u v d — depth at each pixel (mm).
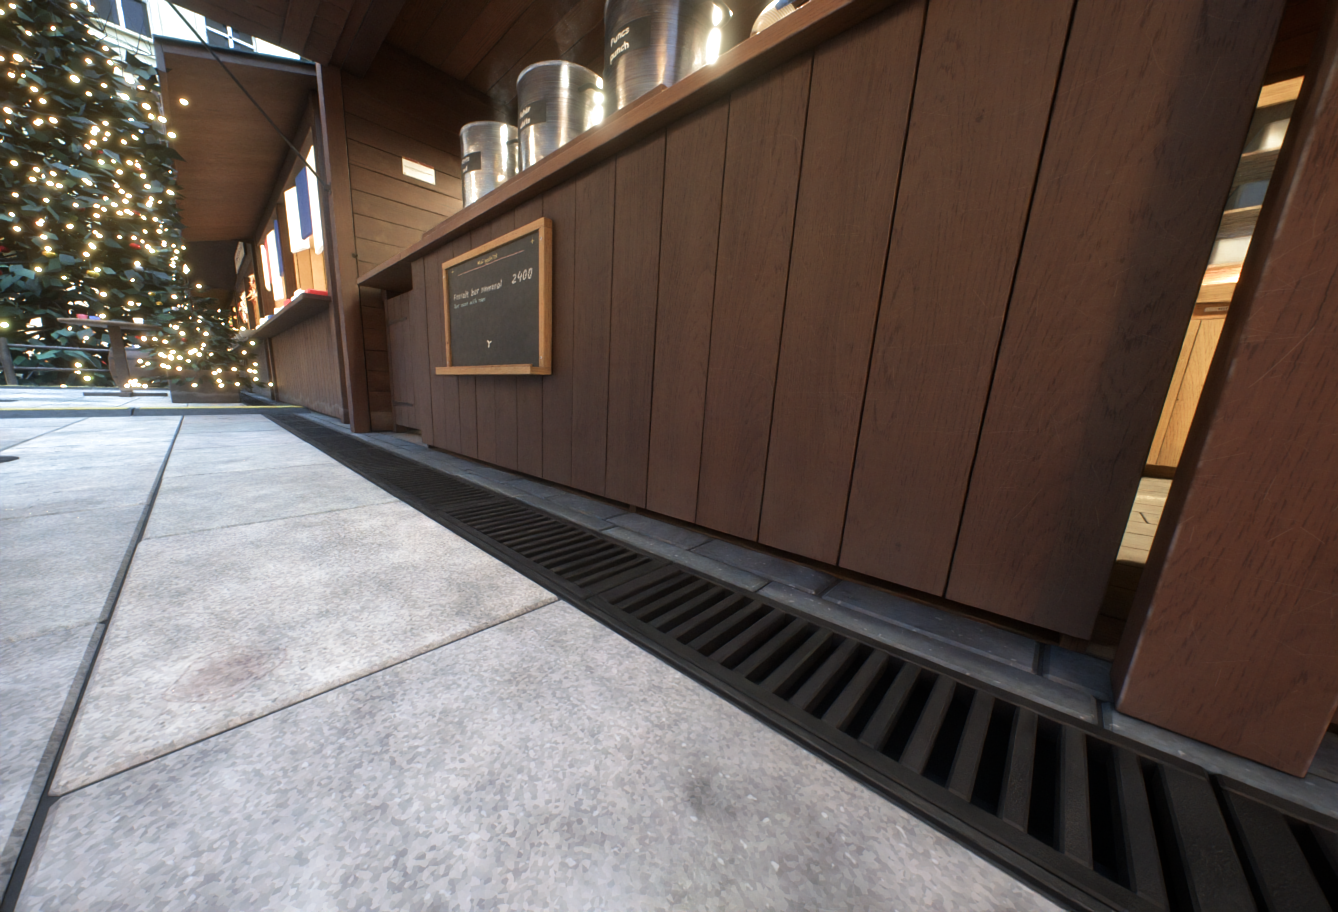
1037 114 407
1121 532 400
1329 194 268
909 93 474
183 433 1944
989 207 439
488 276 1138
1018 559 455
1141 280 374
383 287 1984
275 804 264
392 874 228
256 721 327
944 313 475
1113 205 381
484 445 1311
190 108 2156
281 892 219
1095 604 418
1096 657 442
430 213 2188
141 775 280
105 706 337
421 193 2143
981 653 443
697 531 796
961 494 484
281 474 1168
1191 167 349
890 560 544
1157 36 353
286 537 707
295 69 2030
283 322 3352
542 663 404
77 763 287
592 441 937
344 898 217
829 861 240
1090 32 378
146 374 7295
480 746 310
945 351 479
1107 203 383
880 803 275
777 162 584
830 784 288
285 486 1040
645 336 792
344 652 412
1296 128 293
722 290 667
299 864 231
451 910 213
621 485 887
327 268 2385
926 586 519
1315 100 273
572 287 925
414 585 552
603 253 844
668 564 647
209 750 300
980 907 221
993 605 474
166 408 2848
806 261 572
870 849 247
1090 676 407
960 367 471
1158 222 364
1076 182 394
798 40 528
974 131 440
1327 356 275
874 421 538
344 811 260
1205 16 336
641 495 849
